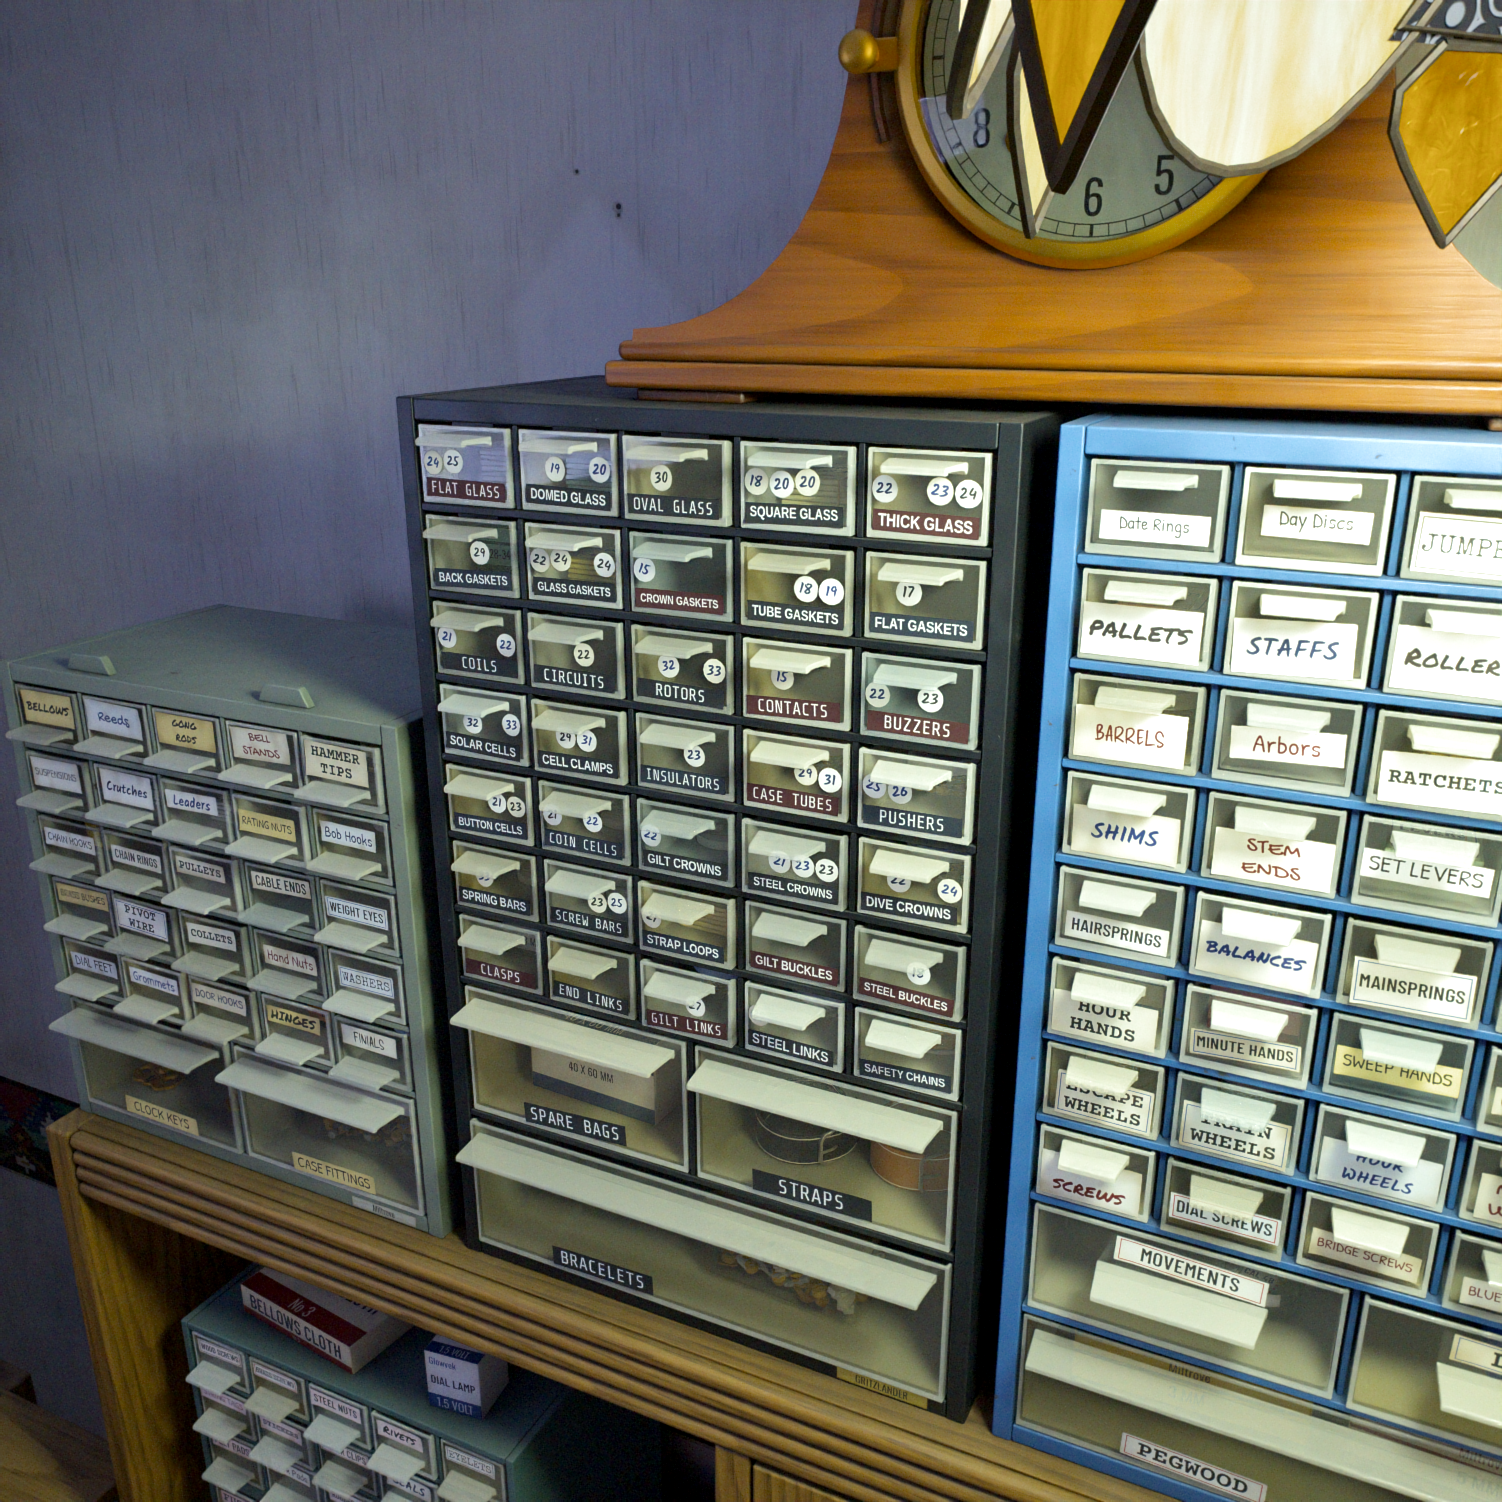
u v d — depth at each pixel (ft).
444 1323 2.699
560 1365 2.575
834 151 1.864
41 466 3.915
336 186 3.198
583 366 3.051
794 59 2.651
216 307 3.462
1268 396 1.724
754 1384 2.384
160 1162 2.985
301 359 3.392
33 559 4.047
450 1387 2.970
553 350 3.073
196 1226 2.977
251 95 3.227
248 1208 2.859
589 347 3.031
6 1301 5.411
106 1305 3.254
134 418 3.700
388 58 3.039
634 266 2.926
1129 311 1.773
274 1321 3.221
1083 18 0.467
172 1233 3.409
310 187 3.230
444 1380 2.969
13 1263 5.300
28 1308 5.351
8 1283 5.362
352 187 3.179
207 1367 3.311
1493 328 1.616
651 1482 3.504
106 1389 3.330
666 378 2.050
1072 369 1.823
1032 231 1.003
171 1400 3.485
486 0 2.896
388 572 3.469
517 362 3.123
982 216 1.771
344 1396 3.225
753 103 2.711
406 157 3.093
